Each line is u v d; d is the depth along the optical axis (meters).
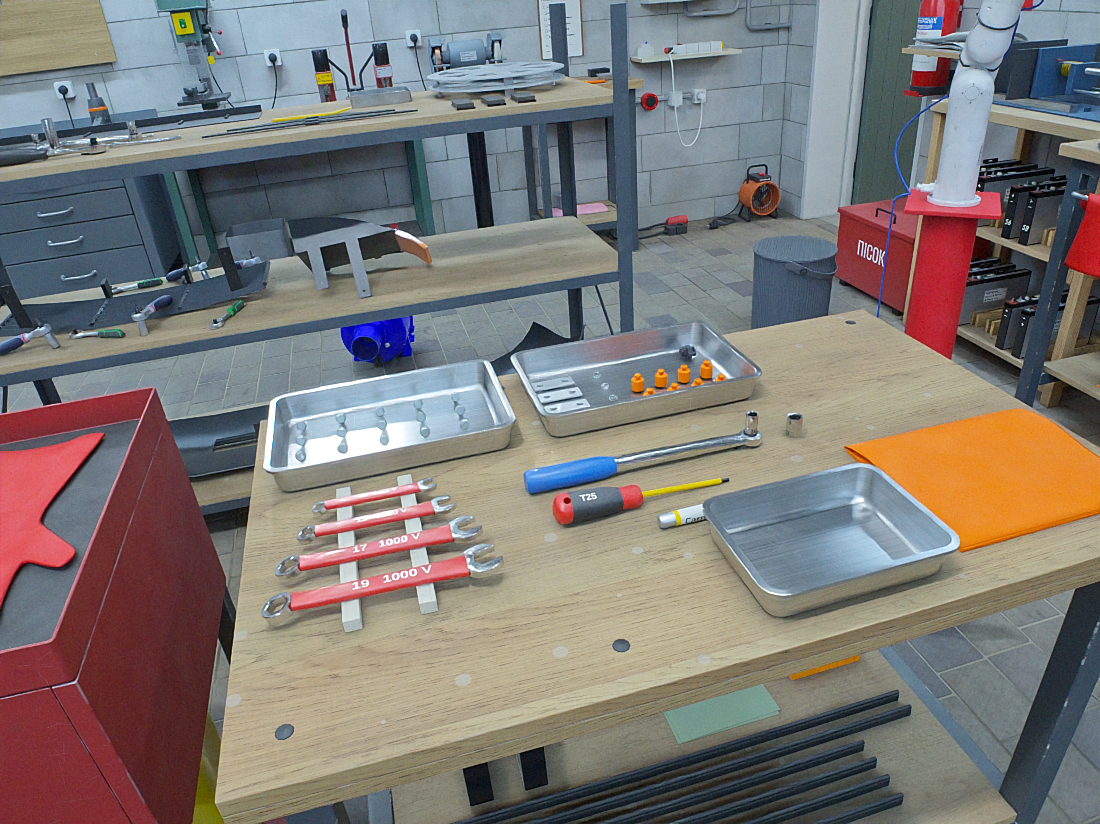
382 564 0.771
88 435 0.906
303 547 0.804
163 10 3.014
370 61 3.687
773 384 1.040
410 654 0.663
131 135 1.783
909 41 4.041
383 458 0.900
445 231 4.175
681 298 3.467
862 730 1.125
